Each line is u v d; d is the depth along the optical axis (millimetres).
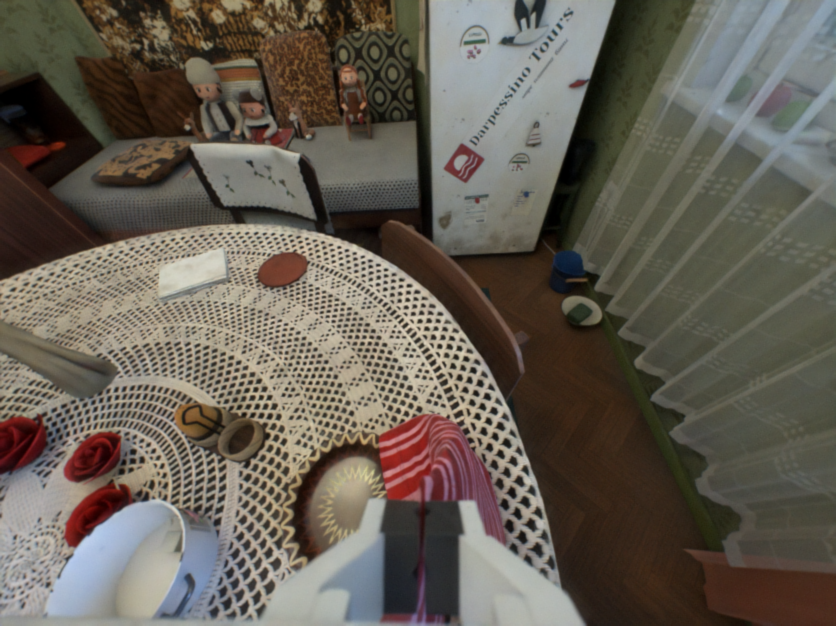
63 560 317
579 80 990
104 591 287
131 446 385
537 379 1209
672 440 993
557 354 1273
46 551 323
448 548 71
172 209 1194
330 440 343
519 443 359
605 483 978
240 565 307
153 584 298
